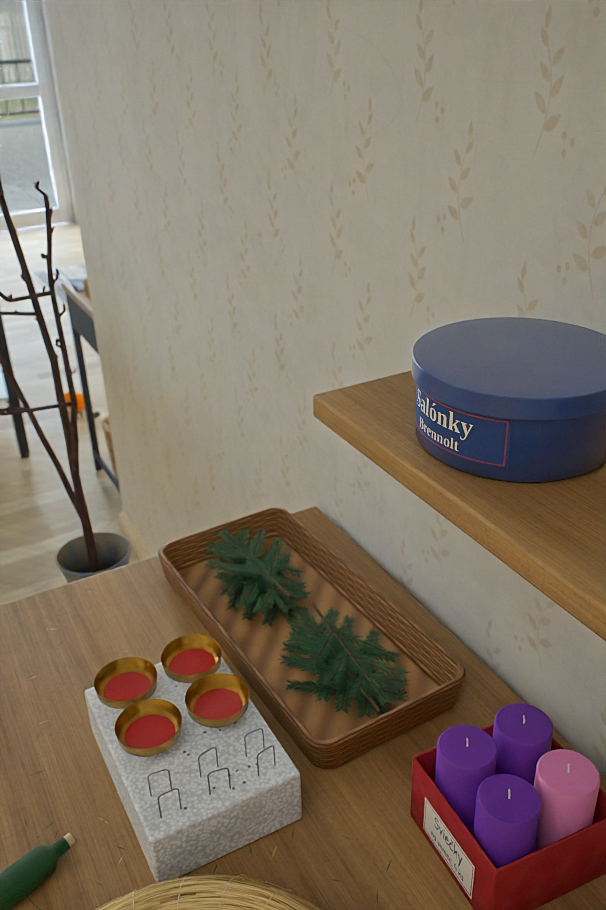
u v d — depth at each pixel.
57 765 0.841
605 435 0.594
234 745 0.780
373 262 0.968
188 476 1.851
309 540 1.110
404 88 0.837
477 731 0.729
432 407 0.609
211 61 1.215
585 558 0.513
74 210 6.129
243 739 0.786
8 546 2.533
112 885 0.726
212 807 0.721
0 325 2.784
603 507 0.563
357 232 0.982
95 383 3.588
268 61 1.067
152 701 0.799
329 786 0.810
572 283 0.704
